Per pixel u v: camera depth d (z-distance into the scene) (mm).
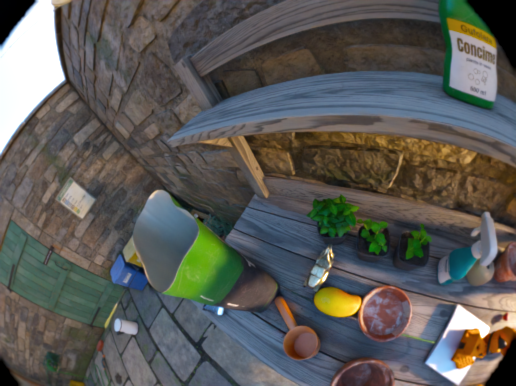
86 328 1327
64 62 543
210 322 1221
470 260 132
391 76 142
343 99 144
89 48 371
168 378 926
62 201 1155
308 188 520
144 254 252
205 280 207
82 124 1177
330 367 246
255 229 607
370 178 381
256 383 761
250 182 638
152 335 1304
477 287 134
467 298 144
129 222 1924
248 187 860
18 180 644
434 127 77
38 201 903
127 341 1334
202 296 214
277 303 387
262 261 514
